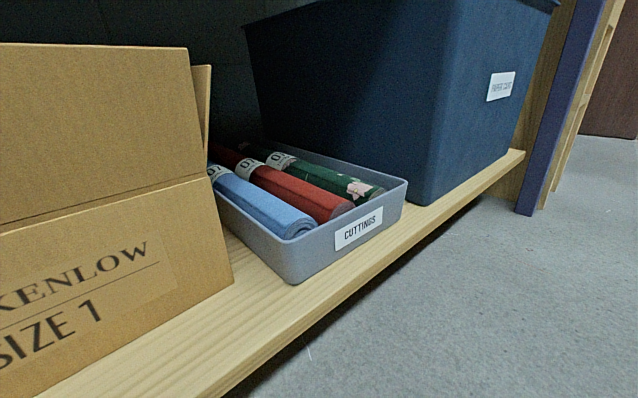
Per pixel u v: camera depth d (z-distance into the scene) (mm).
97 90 148
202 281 242
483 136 462
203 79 208
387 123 396
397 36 339
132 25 602
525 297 448
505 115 508
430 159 365
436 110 335
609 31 633
